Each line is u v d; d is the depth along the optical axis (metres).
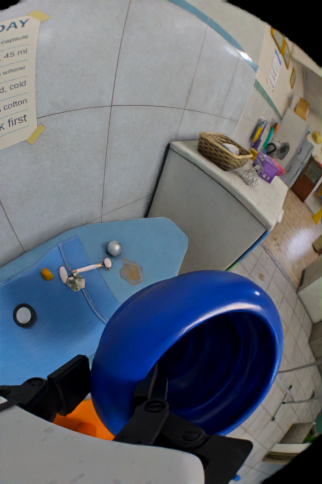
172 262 0.549
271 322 0.084
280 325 0.086
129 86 0.301
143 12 0.093
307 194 3.048
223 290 0.090
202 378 0.166
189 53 0.245
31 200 0.409
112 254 0.513
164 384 0.078
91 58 0.195
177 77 0.324
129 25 0.132
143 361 0.078
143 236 0.587
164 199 0.728
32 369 0.331
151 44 0.200
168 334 0.081
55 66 0.177
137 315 0.094
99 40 0.157
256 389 0.093
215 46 0.217
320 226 3.005
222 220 0.545
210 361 0.175
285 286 1.581
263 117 0.839
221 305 0.085
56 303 0.435
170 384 0.172
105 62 0.217
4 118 0.208
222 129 0.681
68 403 0.075
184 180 0.595
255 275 1.603
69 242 0.536
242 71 0.349
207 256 0.678
